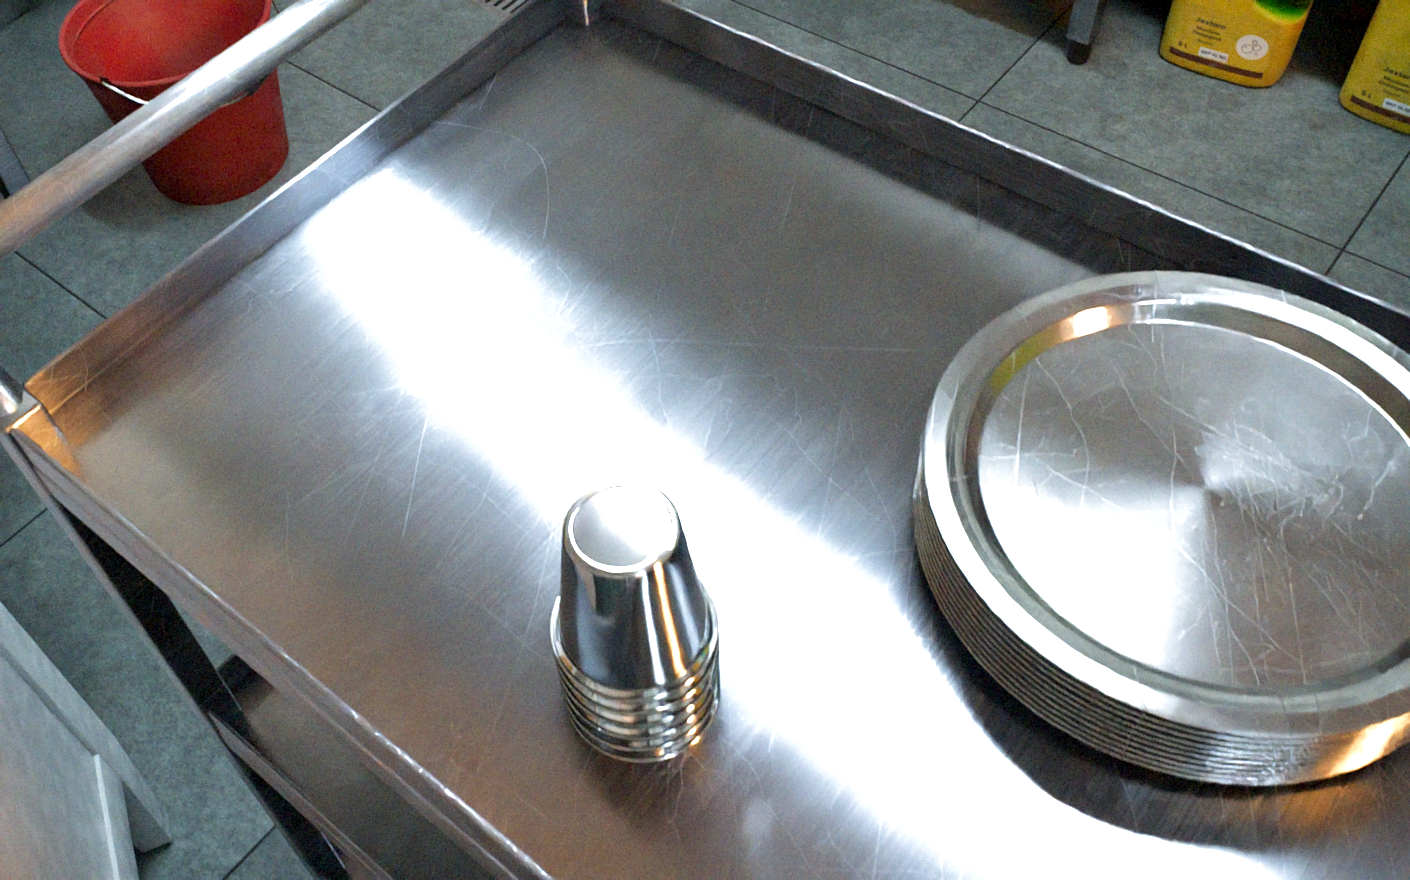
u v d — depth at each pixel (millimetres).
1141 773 554
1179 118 2027
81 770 1198
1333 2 2169
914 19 2231
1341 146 1961
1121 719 528
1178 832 538
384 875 860
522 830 560
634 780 570
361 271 776
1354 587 550
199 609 643
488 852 553
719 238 769
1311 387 615
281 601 640
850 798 558
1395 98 1936
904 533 635
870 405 685
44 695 1159
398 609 632
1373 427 599
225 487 686
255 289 774
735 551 637
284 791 928
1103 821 543
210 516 675
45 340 1931
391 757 560
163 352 748
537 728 589
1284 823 537
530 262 769
